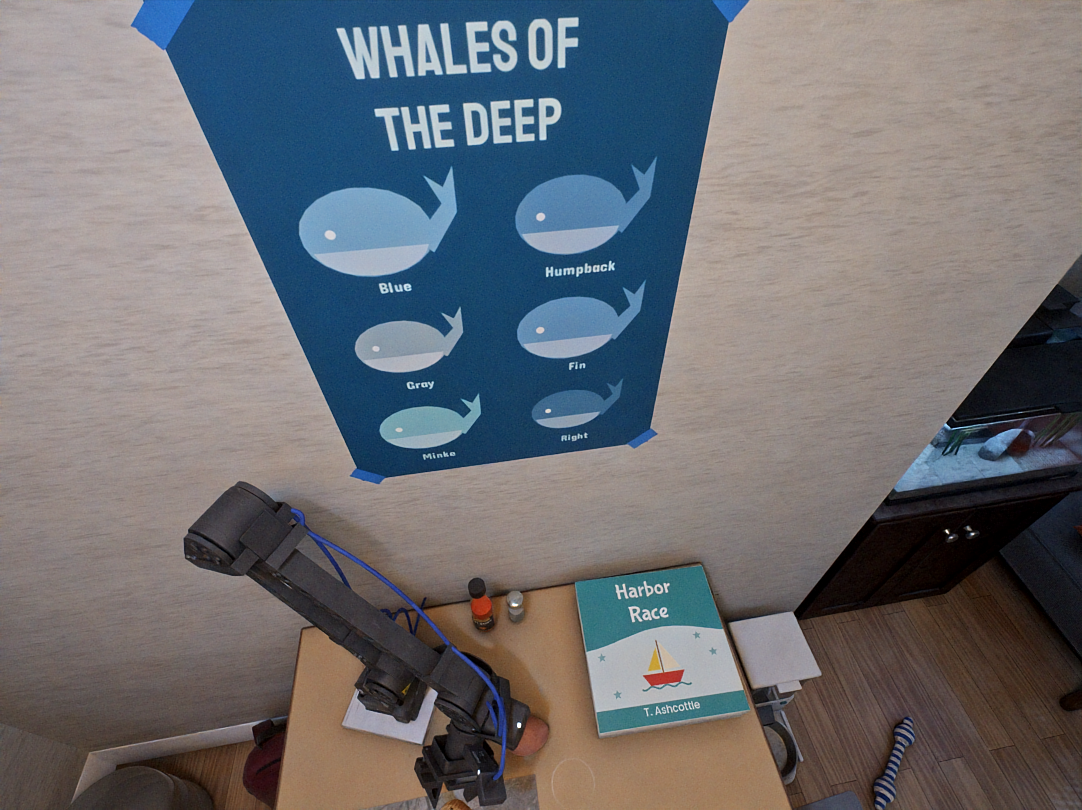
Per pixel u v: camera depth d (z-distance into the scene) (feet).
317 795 2.970
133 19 1.289
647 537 3.653
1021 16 1.627
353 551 3.155
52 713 4.080
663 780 3.013
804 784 4.937
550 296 2.073
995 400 3.541
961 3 1.573
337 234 1.752
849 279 2.276
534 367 2.329
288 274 1.824
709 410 2.761
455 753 2.694
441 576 3.557
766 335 2.435
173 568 2.969
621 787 2.992
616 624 3.419
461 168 1.667
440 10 1.373
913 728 5.239
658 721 3.051
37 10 1.249
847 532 4.152
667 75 1.575
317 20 1.346
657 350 2.381
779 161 1.834
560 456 2.829
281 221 1.691
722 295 2.221
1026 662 5.646
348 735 3.165
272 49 1.373
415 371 2.231
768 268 2.160
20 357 1.883
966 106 1.805
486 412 2.483
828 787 4.921
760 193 1.910
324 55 1.400
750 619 4.815
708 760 3.077
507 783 3.002
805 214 2.005
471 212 1.775
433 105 1.528
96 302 1.785
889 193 2.001
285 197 1.641
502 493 2.984
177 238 1.679
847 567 4.816
